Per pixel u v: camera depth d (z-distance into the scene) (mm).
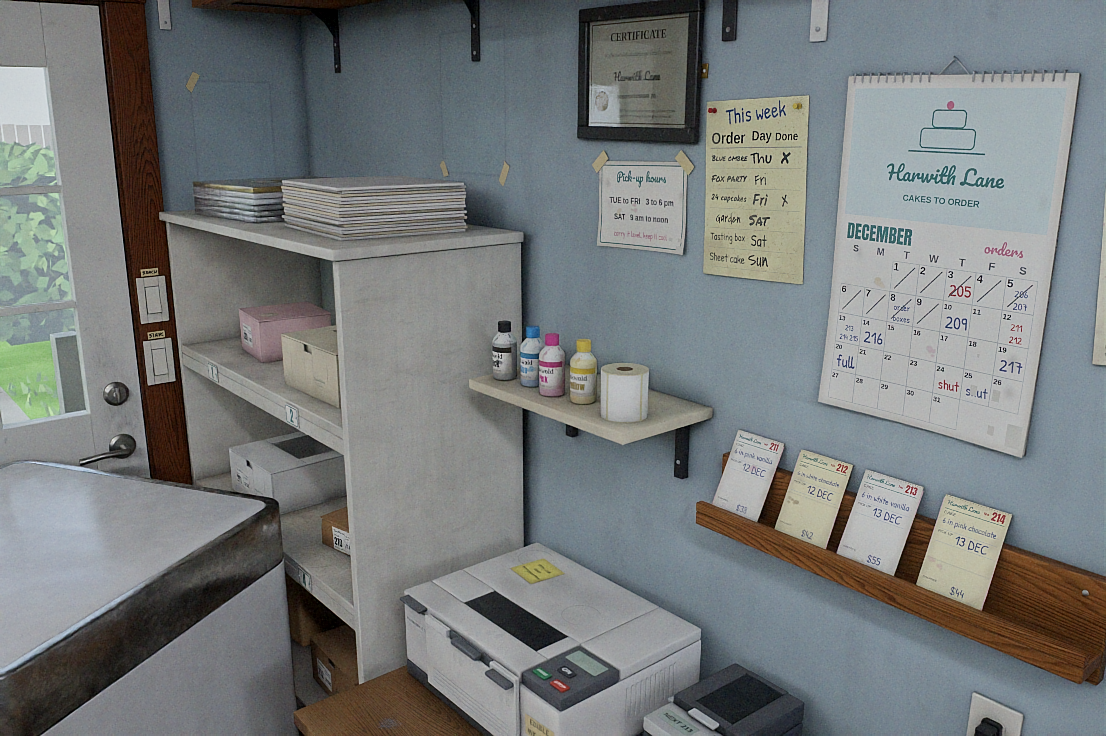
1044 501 1149
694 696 1443
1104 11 1008
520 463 1951
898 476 1302
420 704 1643
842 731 1449
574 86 1680
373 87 2214
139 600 1540
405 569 1810
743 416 1502
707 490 1590
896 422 1291
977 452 1207
